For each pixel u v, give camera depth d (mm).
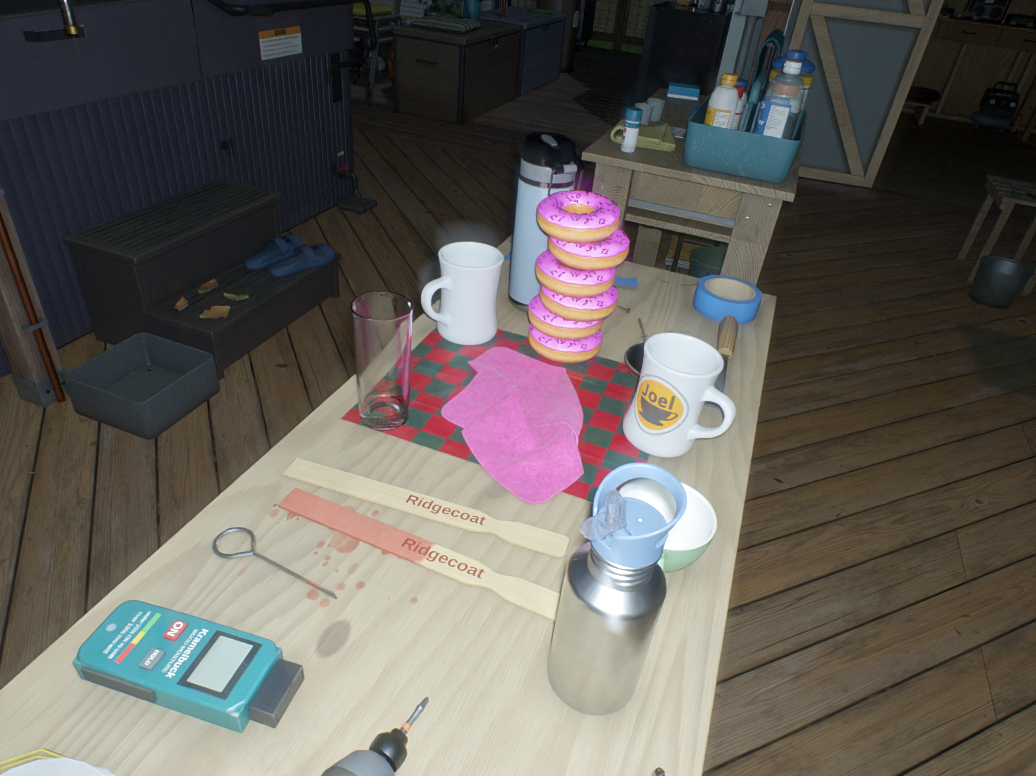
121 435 1935
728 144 1531
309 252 2466
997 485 2108
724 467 796
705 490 760
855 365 2641
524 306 1046
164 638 522
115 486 1772
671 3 4984
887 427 2314
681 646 591
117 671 498
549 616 600
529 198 954
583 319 889
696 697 553
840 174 4614
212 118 2569
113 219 2239
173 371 2181
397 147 4460
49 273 2130
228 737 493
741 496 757
